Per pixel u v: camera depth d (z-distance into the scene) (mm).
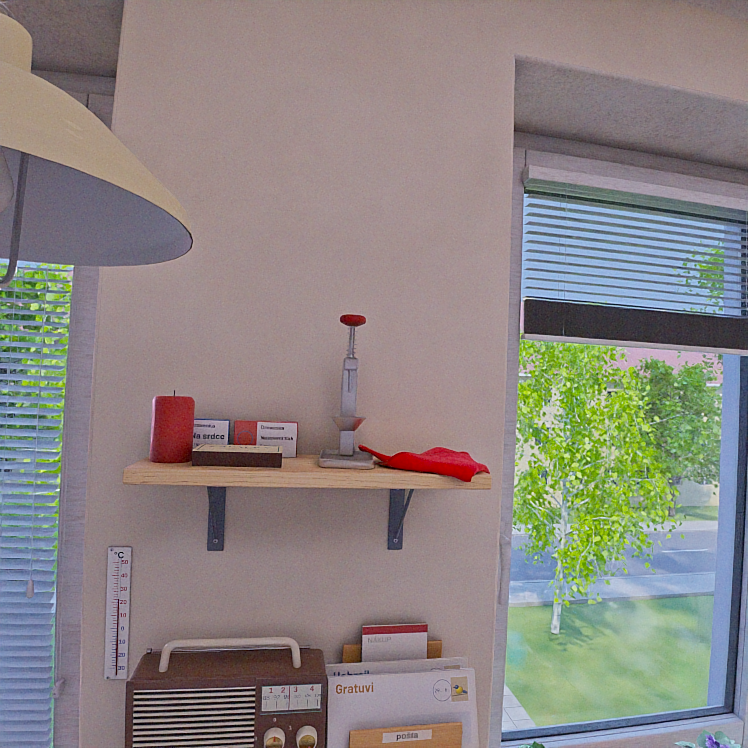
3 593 884
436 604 819
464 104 847
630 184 1105
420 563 815
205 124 771
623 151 1168
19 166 507
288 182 792
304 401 788
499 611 1062
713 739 1049
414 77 832
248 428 734
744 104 956
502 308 850
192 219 764
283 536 778
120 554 731
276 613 773
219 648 709
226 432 728
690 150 1151
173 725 634
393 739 677
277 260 786
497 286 850
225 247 772
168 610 745
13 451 895
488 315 845
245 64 783
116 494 736
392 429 812
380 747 674
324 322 797
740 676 1195
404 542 811
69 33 839
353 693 703
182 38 767
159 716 635
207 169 770
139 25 755
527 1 873
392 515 807
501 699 1058
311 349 792
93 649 724
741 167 1215
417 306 824
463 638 826
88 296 931
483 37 856
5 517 888
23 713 879
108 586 727
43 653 882
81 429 924
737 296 1182
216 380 766
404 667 750
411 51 833
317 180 800
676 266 1129
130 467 590
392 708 705
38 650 887
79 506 920
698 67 935
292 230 791
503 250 853
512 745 1083
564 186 1097
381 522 805
